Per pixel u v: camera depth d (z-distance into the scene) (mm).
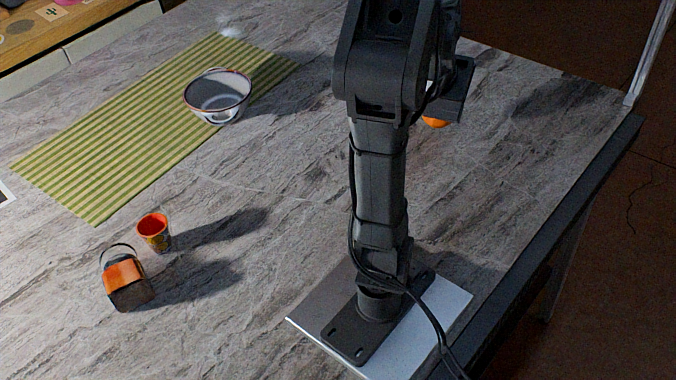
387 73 546
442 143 1075
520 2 2960
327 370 783
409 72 540
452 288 839
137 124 1184
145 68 1329
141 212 1014
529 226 924
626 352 1628
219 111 1097
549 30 2764
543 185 982
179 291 892
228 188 1038
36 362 827
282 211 989
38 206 1045
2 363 831
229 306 866
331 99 1194
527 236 911
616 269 1817
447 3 828
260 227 968
